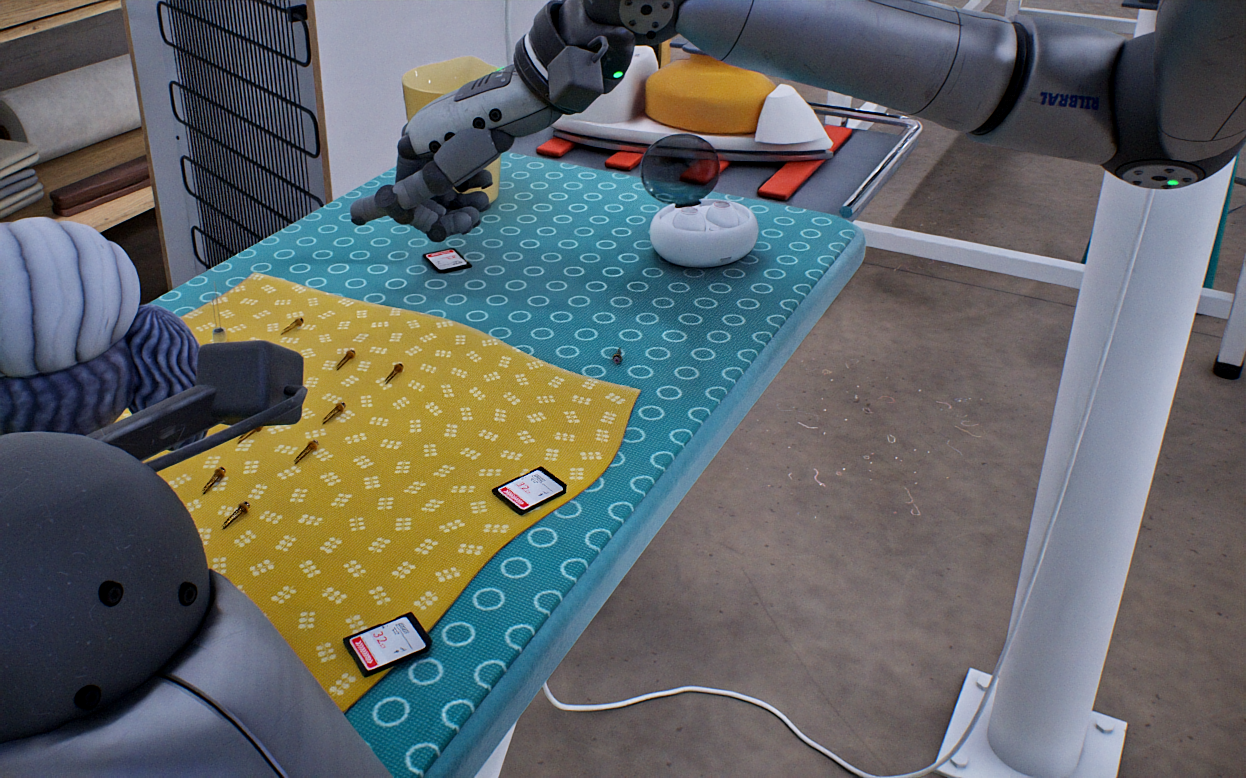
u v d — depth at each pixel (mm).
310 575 556
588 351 731
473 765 482
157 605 248
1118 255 1252
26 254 427
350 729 259
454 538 577
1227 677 1706
